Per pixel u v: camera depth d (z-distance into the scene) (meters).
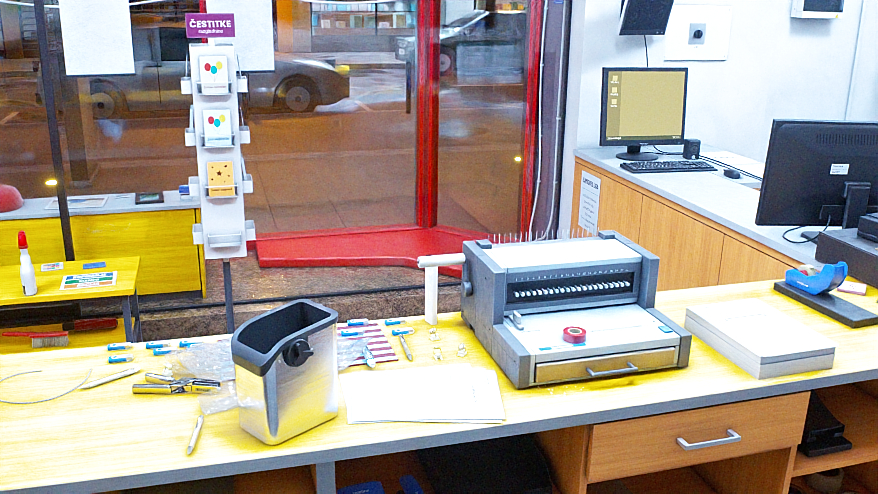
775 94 4.570
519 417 1.602
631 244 1.997
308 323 1.595
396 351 1.882
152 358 1.822
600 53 4.126
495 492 1.803
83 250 3.983
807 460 1.932
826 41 4.559
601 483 2.024
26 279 3.294
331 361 1.542
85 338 3.616
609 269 1.910
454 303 4.401
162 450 1.464
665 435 1.706
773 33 4.444
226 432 1.529
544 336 1.778
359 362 1.814
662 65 4.246
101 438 1.496
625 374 1.787
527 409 1.633
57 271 3.612
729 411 1.737
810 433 1.976
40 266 3.672
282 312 1.566
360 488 1.691
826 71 4.622
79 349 1.858
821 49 4.566
